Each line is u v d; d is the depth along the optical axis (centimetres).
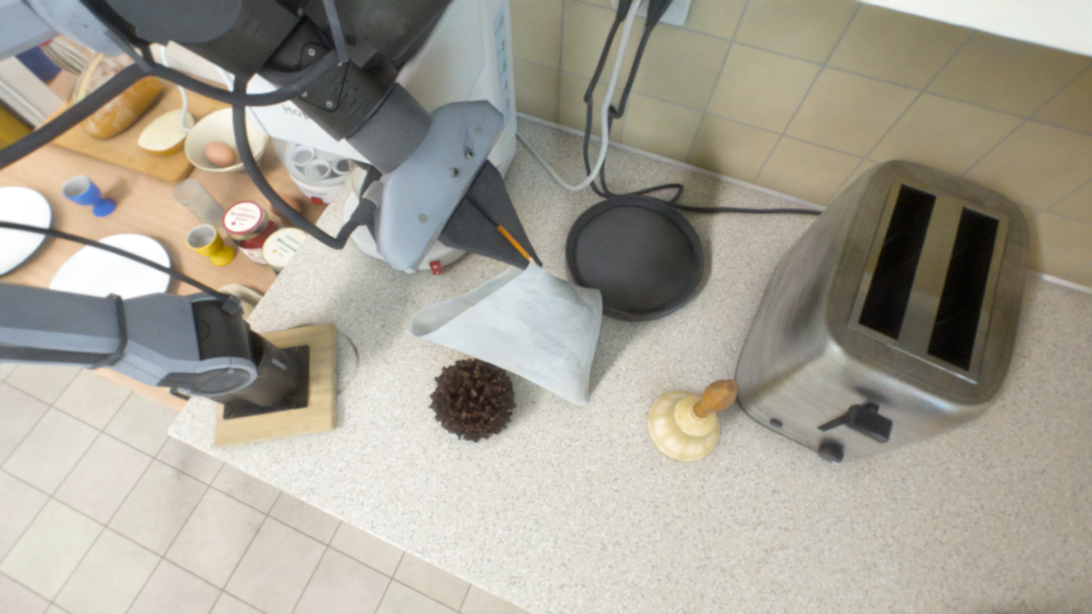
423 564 132.8
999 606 49.4
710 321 62.4
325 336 60.4
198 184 93.4
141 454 145.5
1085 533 52.0
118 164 94.3
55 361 36.7
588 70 64.9
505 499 54.0
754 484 54.3
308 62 25.4
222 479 142.4
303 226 27.4
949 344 43.8
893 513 53.0
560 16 59.9
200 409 58.4
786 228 67.9
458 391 55.0
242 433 55.6
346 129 27.9
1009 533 52.1
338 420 57.7
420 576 131.7
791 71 54.5
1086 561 50.9
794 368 45.1
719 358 60.3
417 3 24.5
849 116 56.3
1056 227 57.9
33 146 22.5
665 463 55.3
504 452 56.0
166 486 141.7
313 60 25.5
